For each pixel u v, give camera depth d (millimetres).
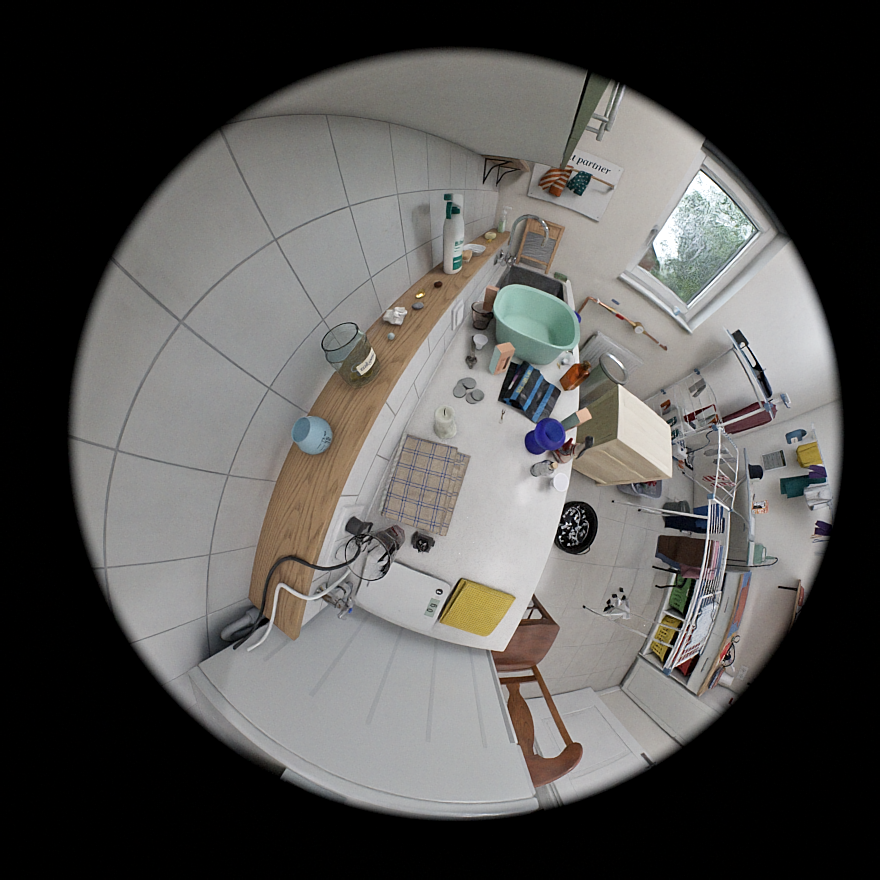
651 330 821
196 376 76
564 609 966
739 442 700
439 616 328
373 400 290
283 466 244
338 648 189
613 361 1045
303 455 254
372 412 283
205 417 98
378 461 389
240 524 159
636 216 297
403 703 115
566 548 1153
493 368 528
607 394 911
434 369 541
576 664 716
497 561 383
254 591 155
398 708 101
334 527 270
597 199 332
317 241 134
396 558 377
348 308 266
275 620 143
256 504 193
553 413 519
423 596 333
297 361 216
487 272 644
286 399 222
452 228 300
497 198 539
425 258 393
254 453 182
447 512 411
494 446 479
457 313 476
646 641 655
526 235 694
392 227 229
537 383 532
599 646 767
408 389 413
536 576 368
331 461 254
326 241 146
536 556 387
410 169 141
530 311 631
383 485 435
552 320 609
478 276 549
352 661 173
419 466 437
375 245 228
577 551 1060
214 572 94
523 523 416
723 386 619
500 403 521
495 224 713
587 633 848
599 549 1135
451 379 541
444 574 370
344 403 287
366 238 201
